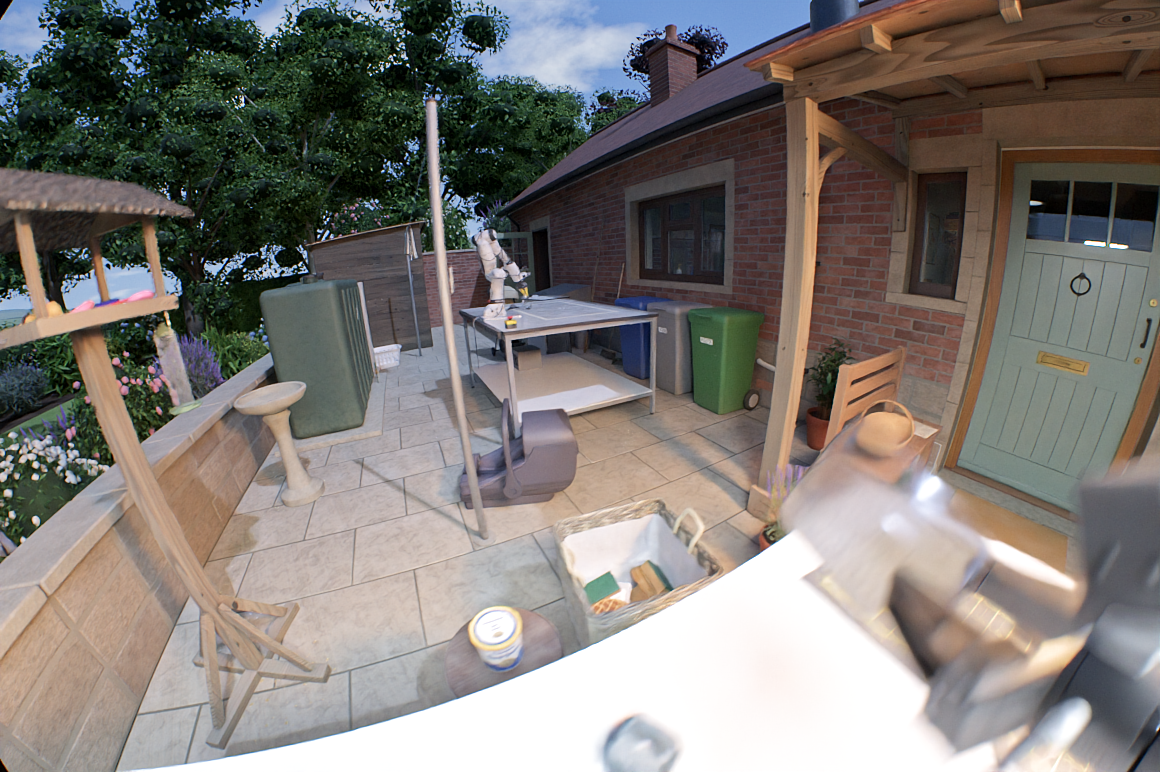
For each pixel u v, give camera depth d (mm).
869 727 230
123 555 880
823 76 1064
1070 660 67
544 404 2897
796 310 1461
